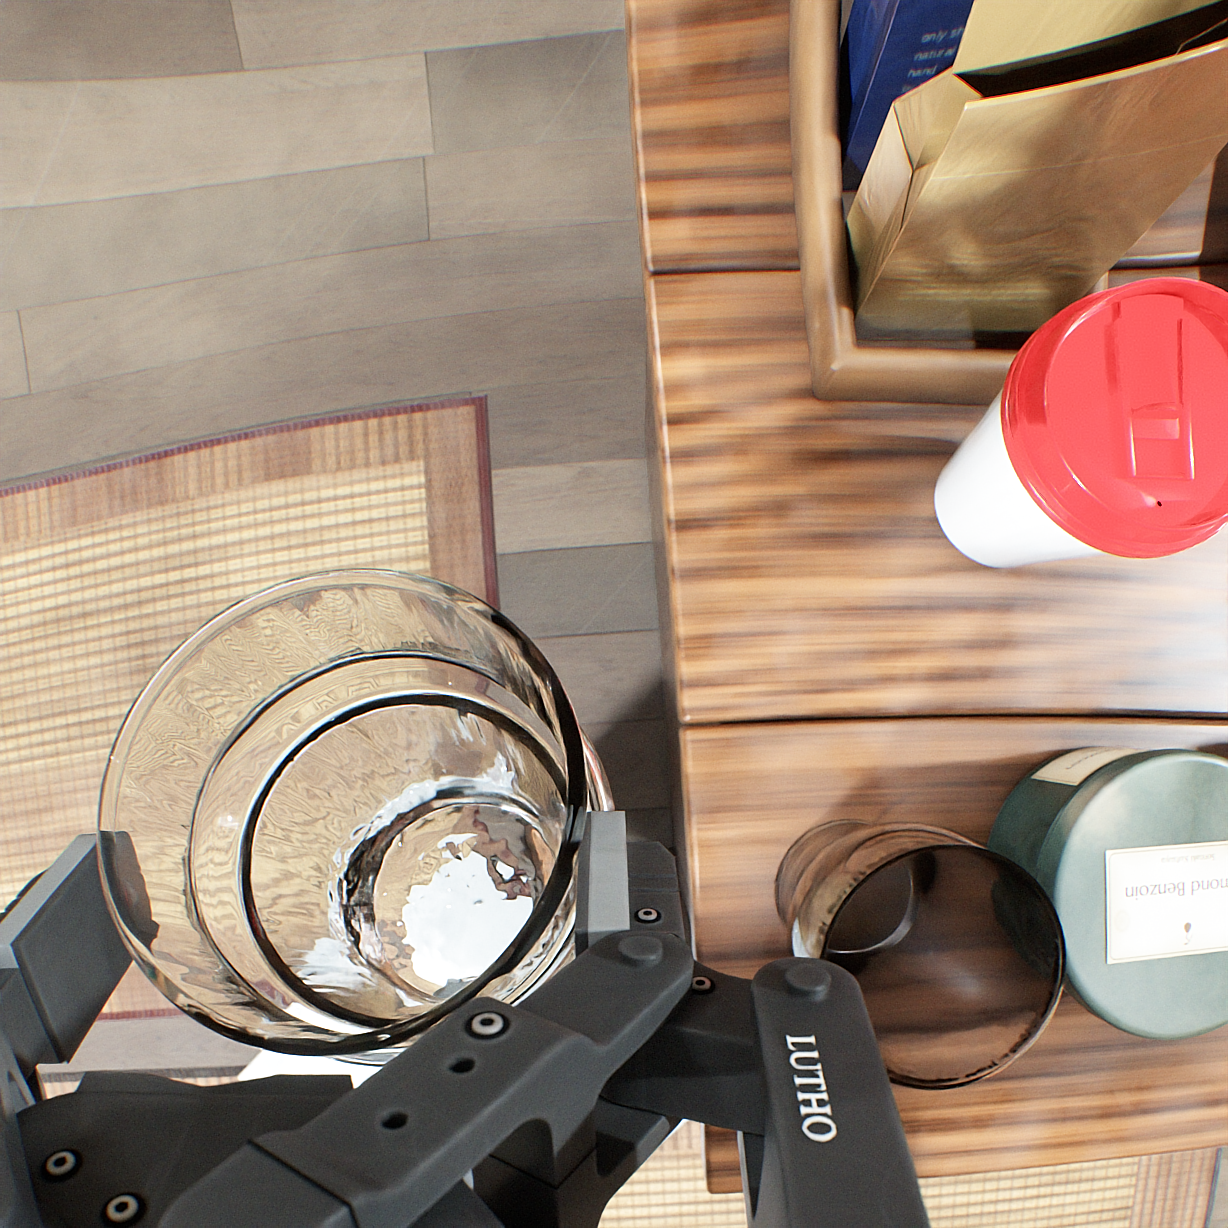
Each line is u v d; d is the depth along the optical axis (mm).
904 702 417
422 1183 80
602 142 1078
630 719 1308
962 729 419
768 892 442
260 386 1182
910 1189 83
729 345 374
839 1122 90
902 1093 467
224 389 1183
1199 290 235
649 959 110
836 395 371
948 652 410
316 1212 72
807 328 366
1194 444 252
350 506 1228
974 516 344
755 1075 110
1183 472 255
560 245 1121
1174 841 348
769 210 355
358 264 1131
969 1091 466
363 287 1141
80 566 1250
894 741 422
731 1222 1503
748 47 337
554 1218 104
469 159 1088
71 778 1338
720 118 345
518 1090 88
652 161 350
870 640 410
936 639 408
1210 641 401
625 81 1057
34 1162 87
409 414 1190
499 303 1147
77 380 1176
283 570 1253
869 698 417
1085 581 397
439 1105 85
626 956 110
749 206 355
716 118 345
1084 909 356
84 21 1061
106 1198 83
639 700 1300
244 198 1105
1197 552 390
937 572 400
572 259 1126
